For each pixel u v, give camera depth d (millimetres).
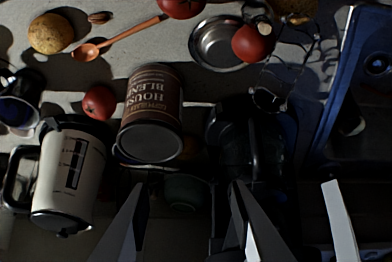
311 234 722
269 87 478
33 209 570
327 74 421
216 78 479
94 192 620
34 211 562
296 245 424
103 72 490
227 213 609
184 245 798
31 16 378
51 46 398
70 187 568
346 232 204
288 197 579
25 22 388
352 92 637
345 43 350
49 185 564
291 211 566
